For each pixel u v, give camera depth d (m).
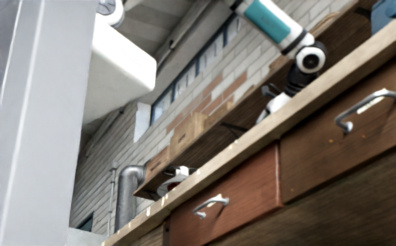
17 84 0.855
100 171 4.931
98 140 5.154
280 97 1.425
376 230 1.181
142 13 3.851
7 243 0.738
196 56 3.740
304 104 1.093
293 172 1.127
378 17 1.066
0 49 0.955
